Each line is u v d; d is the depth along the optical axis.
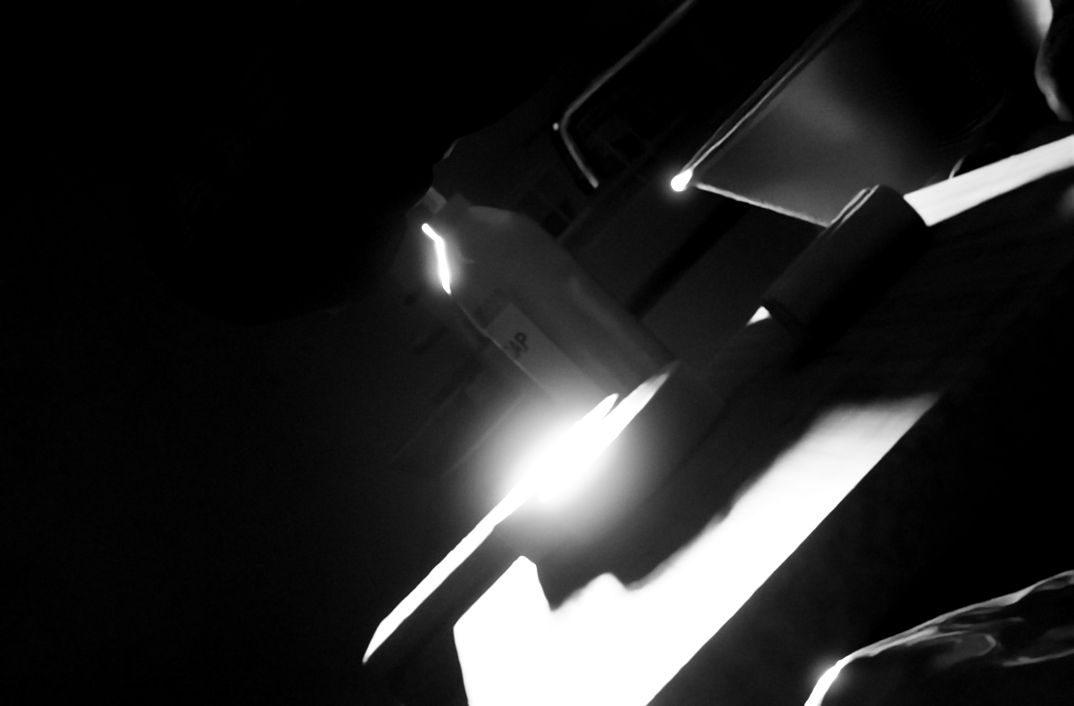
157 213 0.110
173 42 0.121
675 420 0.703
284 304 0.112
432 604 0.927
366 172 0.107
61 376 3.101
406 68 0.102
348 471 3.117
